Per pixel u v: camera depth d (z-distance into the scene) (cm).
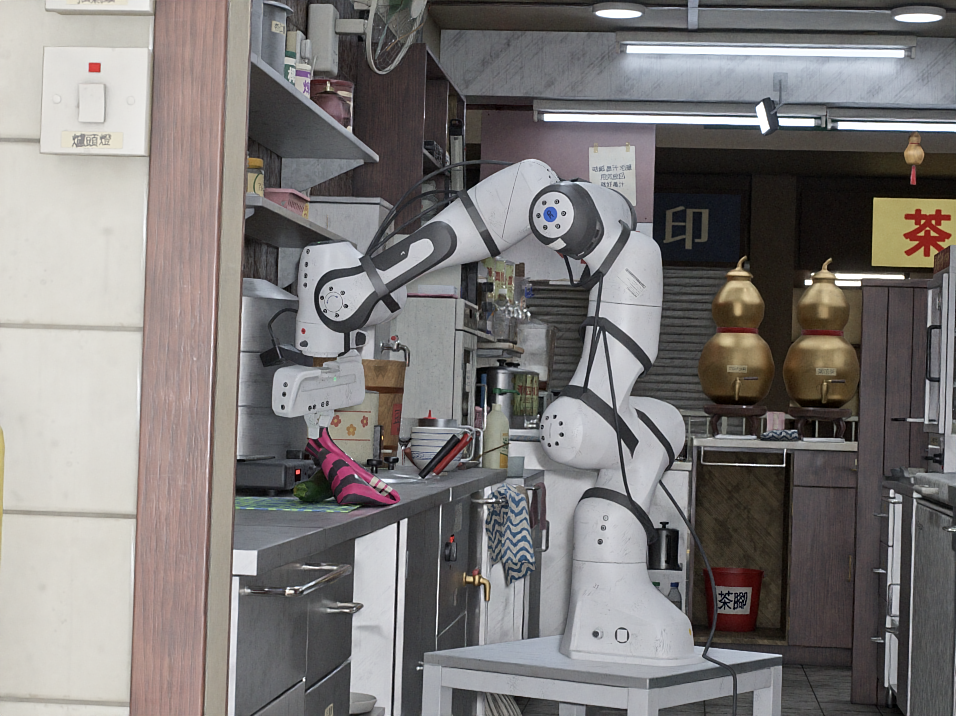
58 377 176.9
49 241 177.2
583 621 320.8
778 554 927.4
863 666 763.1
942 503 552.5
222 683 181.3
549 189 321.3
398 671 391.6
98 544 176.2
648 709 298.7
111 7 173.5
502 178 331.6
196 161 175.0
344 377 356.6
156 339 174.9
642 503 323.4
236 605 244.8
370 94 702.6
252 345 415.4
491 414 691.3
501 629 686.3
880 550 760.9
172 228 175.0
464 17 895.5
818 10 848.0
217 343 175.9
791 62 911.0
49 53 173.9
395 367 556.0
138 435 176.2
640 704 299.1
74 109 173.6
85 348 176.7
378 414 552.6
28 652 176.5
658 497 879.8
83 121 172.8
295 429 422.3
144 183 176.6
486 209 331.6
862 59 908.2
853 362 902.3
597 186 327.5
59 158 177.3
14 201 177.6
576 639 320.9
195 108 175.1
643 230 945.5
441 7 874.5
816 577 871.4
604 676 302.5
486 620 578.3
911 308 764.6
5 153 177.7
